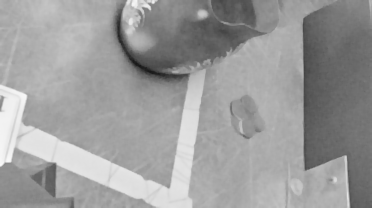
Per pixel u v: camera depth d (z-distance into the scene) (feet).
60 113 1.428
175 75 1.834
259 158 2.009
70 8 1.596
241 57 2.180
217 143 1.862
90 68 1.565
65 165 1.378
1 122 1.279
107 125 1.531
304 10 2.790
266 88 2.231
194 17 1.529
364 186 2.000
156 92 1.732
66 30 1.552
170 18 1.543
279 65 2.383
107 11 1.707
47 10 1.528
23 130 1.328
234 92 2.051
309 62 2.530
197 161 1.752
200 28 1.543
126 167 1.524
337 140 2.187
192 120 1.808
